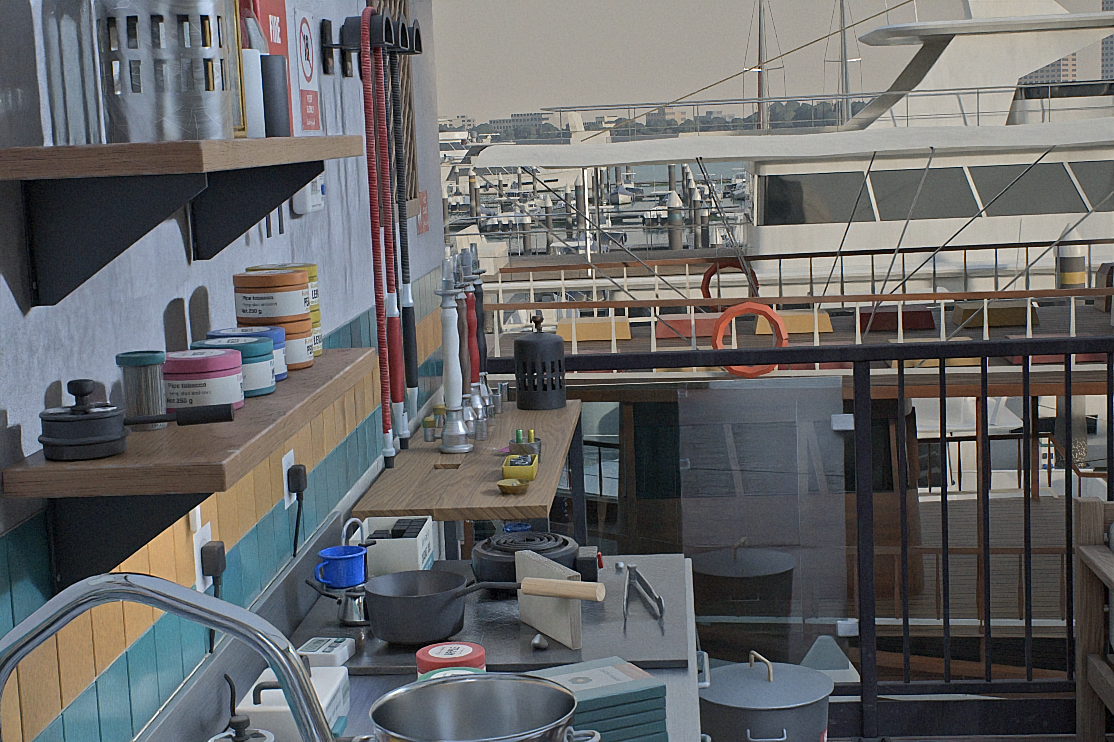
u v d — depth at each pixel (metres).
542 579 2.404
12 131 1.631
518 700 1.777
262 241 2.600
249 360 1.909
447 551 4.319
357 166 3.411
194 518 2.132
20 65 1.658
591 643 2.483
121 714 1.870
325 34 3.087
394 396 3.249
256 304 2.104
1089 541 4.380
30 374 1.653
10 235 1.616
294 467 2.685
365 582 2.622
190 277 2.208
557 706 1.742
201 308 2.254
